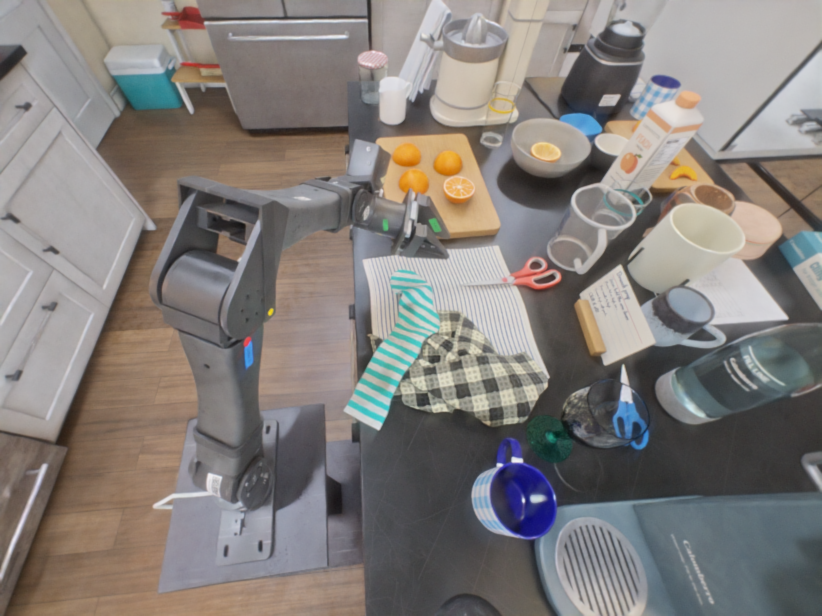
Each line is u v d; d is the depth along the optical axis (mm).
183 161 2315
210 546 486
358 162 535
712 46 1239
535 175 852
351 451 1359
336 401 1476
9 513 1088
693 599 387
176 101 2621
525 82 1132
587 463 525
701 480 516
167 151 2369
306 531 497
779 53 1048
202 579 466
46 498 1211
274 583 1149
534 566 457
